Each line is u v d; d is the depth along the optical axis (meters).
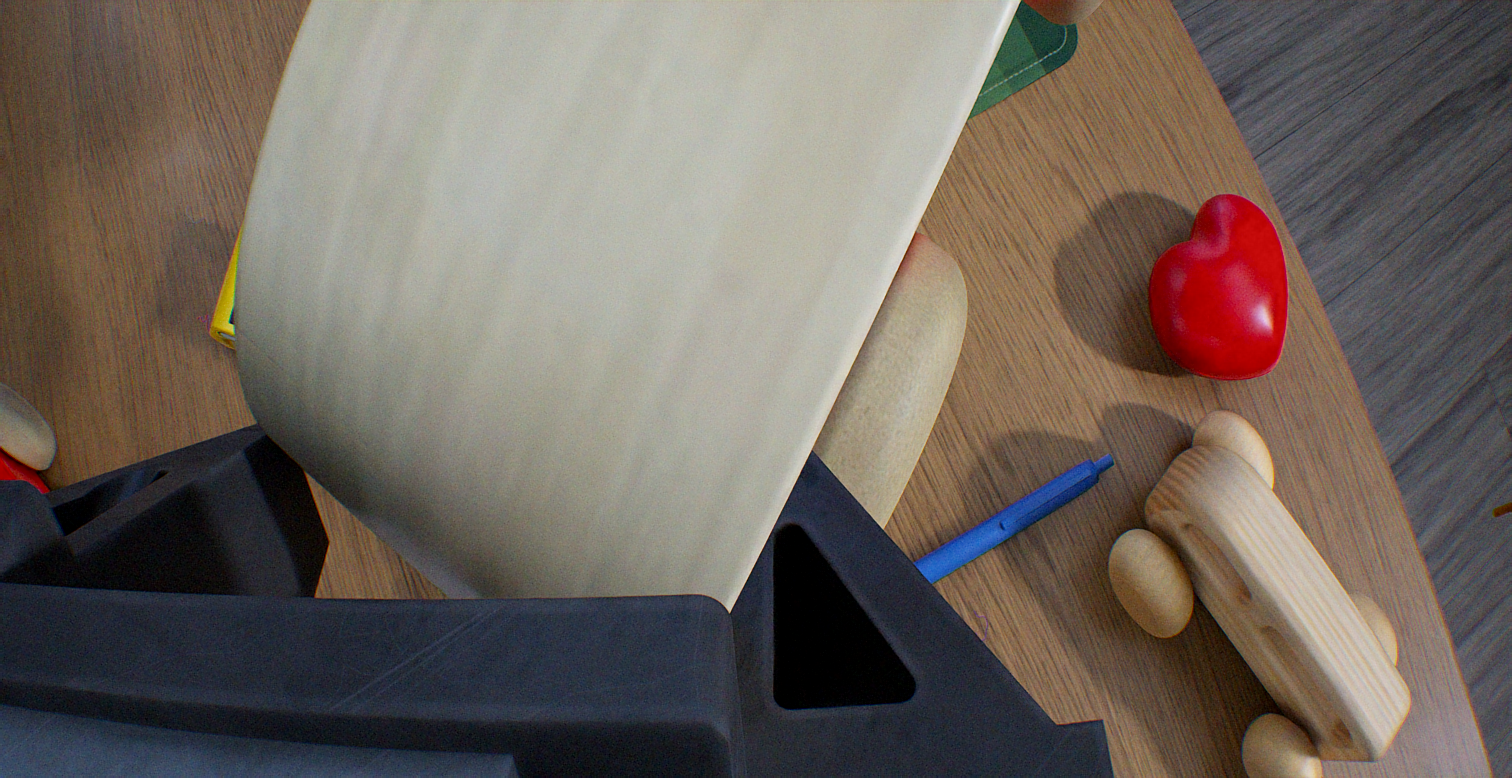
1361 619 0.325
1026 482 0.417
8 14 0.528
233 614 0.059
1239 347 0.384
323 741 0.055
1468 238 1.173
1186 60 0.449
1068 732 0.078
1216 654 0.394
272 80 0.490
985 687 0.082
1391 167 1.204
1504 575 1.077
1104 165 0.442
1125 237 0.434
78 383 0.467
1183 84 0.447
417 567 0.099
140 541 0.083
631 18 0.075
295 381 0.088
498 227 0.077
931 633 0.086
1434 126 1.210
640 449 0.078
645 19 0.075
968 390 0.427
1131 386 0.421
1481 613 1.071
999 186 0.444
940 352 0.143
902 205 0.074
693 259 0.075
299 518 0.116
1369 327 1.164
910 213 0.074
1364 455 0.404
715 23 0.075
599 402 0.078
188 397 0.459
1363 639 0.322
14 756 0.055
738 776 0.059
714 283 0.075
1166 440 0.415
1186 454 0.374
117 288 0.476
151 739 0.056
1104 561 0.407
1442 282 1.165
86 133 0.499
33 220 0.492
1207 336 0.385
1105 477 0.414
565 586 0.084
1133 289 0.429
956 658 0.084
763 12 0.074
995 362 0.428
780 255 0.074
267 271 0.084
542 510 0.082
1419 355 1.149
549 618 0.057
